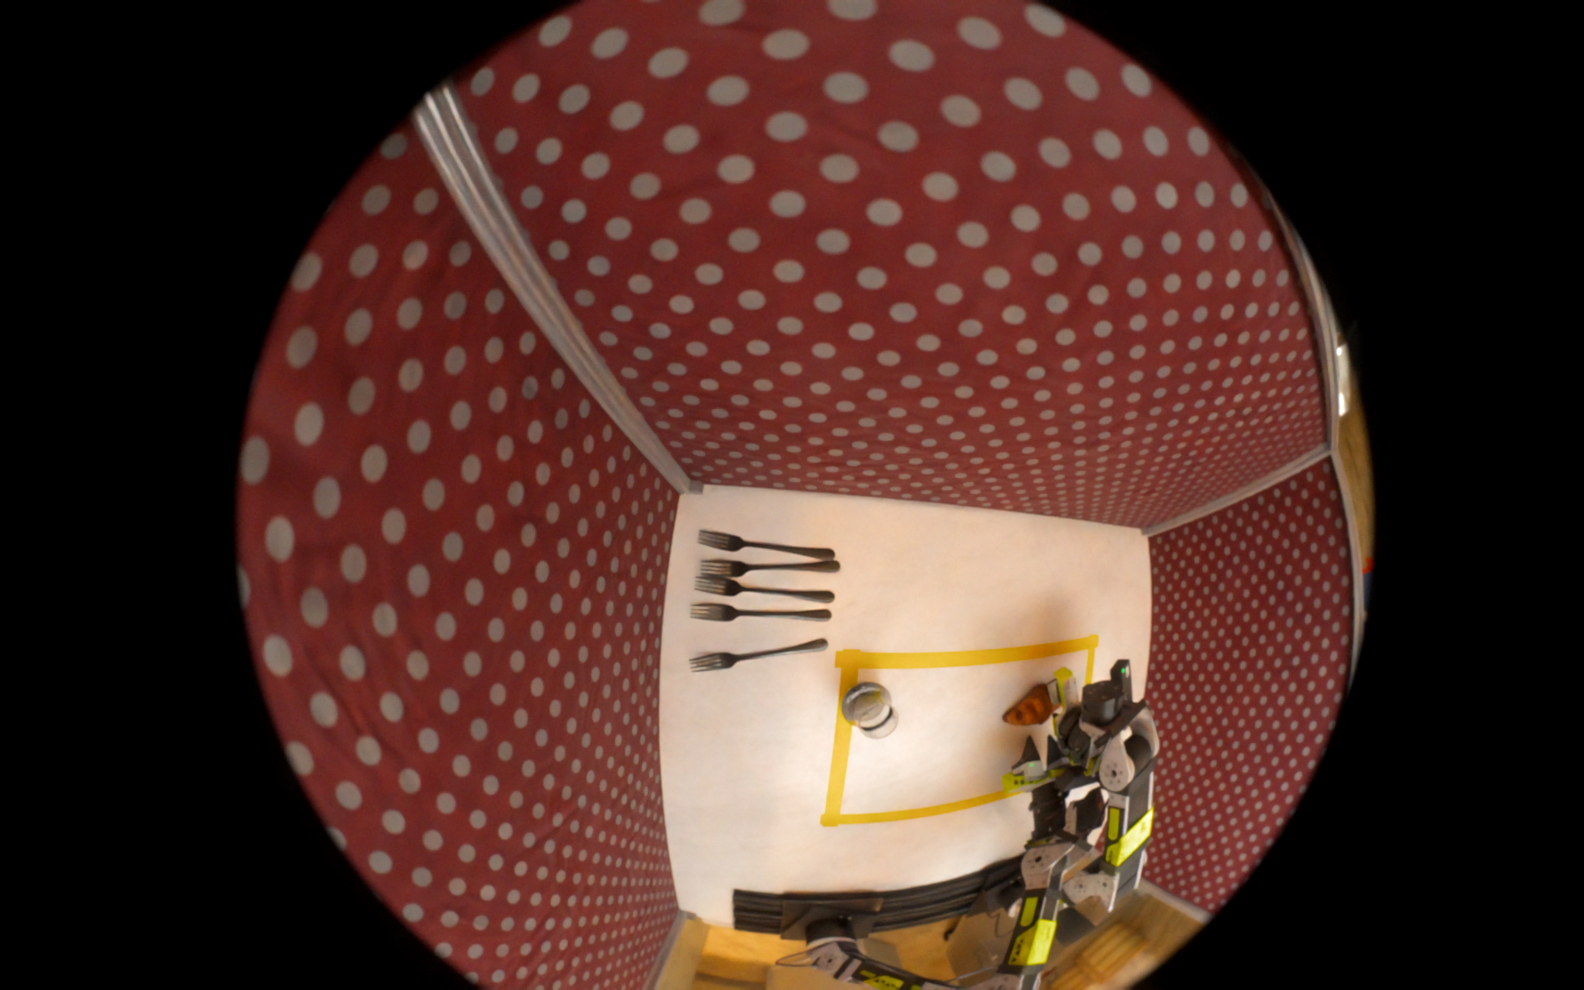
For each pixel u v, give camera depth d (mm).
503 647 154
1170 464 251
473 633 126
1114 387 184
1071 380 199
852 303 183
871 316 193
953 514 530
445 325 75
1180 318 81
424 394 77
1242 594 183
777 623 483
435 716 72
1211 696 195
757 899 304
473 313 92
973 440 330
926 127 57
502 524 162
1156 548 487
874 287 168
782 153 82
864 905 292
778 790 408
